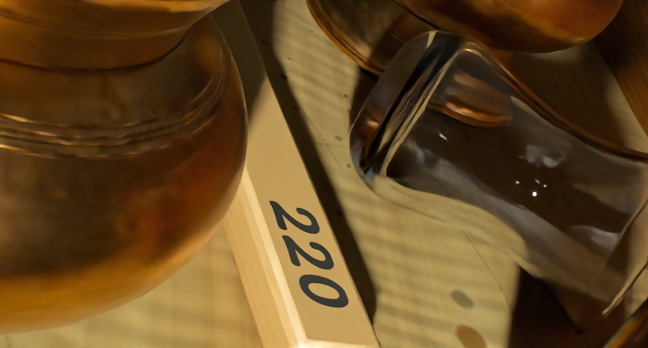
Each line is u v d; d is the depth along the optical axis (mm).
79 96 184
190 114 203
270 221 279
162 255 198
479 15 369
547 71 487
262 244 273
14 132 176
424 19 393
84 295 190
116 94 189
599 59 529
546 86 473
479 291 331
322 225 288
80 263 184
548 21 372
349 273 279
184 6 178
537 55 495
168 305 263
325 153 348
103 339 245
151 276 201
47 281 183
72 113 182
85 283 188
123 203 187
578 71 504
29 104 178
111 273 190
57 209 179
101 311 201
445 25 383
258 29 388
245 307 275
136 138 190
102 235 185
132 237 190
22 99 178
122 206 187
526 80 468
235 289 279
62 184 179
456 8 369
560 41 384
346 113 373
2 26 173
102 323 249
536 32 375
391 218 338
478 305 325
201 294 271
